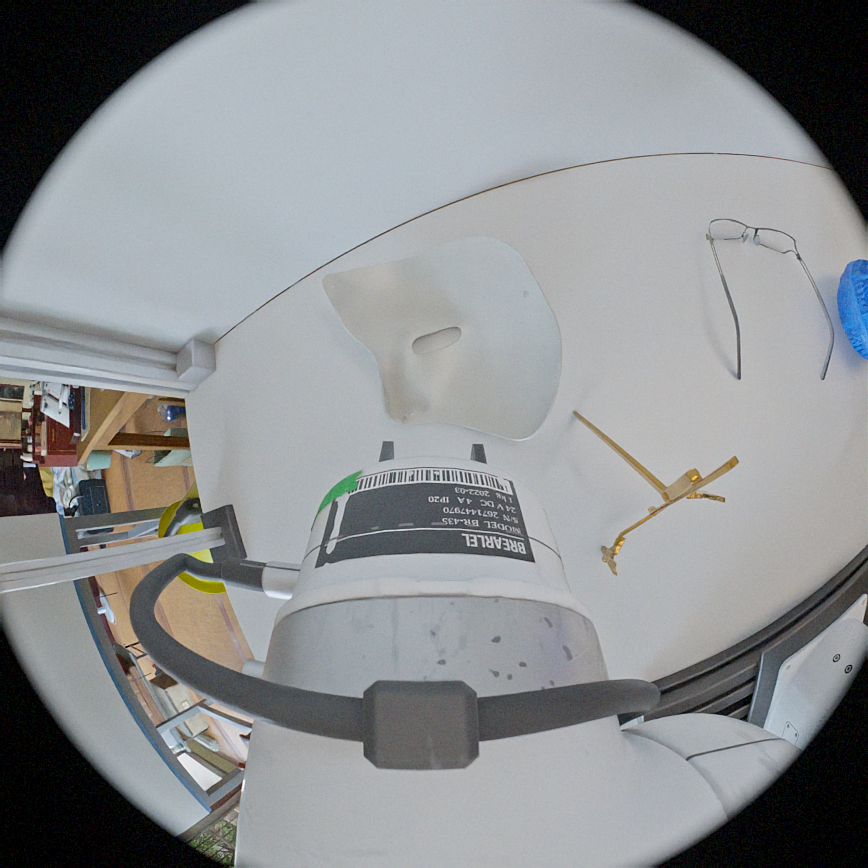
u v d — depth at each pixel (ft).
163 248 0.561
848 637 0.239
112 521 2.392
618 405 0.713
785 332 0.552
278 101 0.346
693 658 0.612
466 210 0.823
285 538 0.967
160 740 1.561
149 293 0.672
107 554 0.558
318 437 0.933
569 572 0.735
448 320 0.824
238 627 4.104
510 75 0.399
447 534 0.241
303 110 0.394
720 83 0.251
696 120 0.443
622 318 0.709
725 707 0.451
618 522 0.706
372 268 0.808
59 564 0.391
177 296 0.758
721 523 0.622
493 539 0.244
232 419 1.047
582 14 0.192
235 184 0.509
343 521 0.268
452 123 0.536
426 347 0.846
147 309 0.725
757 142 0.423
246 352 1.037
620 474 0.709
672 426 0.673
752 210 0.551
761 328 0.582
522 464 0.775
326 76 0.328
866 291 0.262
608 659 0.689
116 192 0.315
